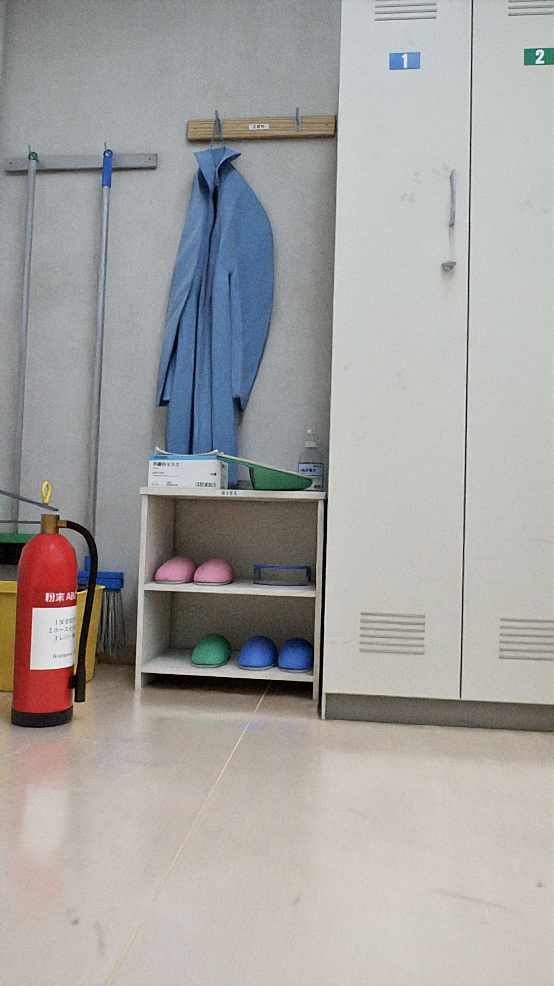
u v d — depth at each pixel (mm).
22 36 2289
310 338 2141
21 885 839
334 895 841
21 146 2271
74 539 2193
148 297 2202
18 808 1063
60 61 2270
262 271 2136
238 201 2123
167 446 2091
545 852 969
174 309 2052
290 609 2101
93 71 2256
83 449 2203
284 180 2172
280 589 1818
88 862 903
